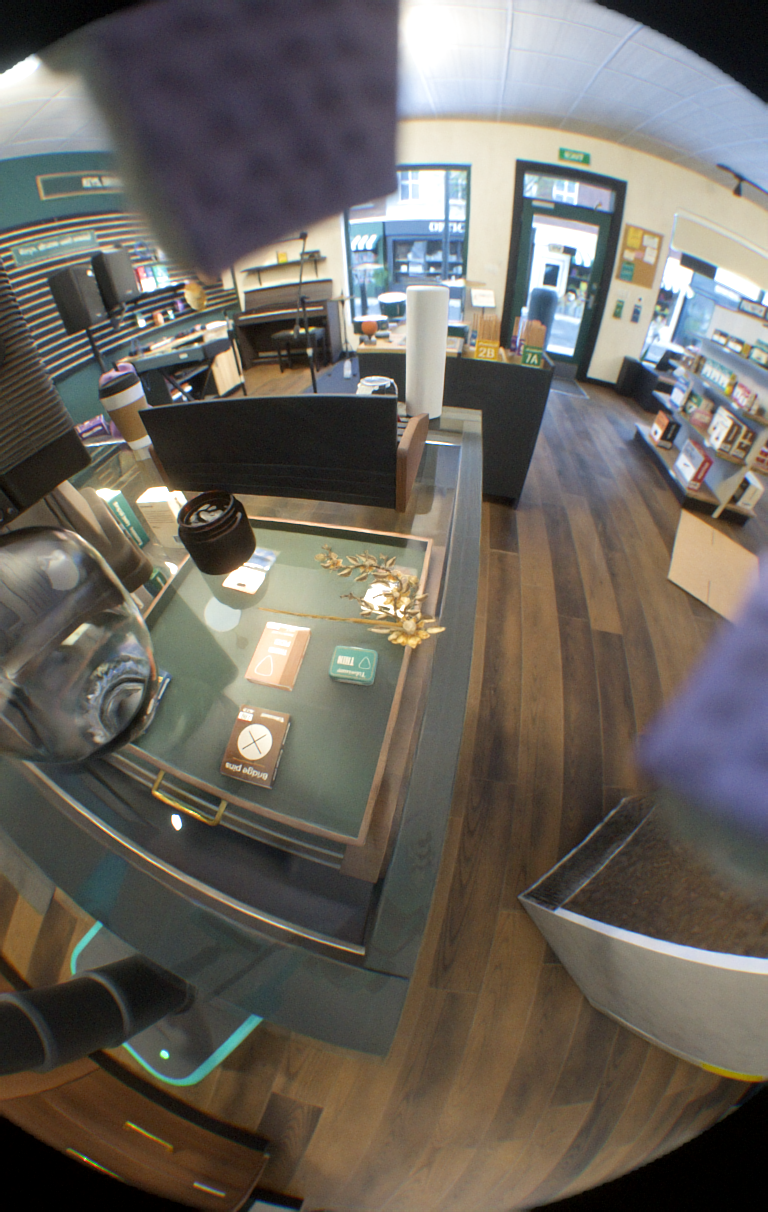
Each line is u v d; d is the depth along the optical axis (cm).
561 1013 46.4
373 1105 33.2
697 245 161.4
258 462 27.7
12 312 10.3
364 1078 39.9
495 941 64.2
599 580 141.2
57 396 16.9
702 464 153.2
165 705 43.1
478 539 26.7
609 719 101.3
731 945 14.2
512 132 146.0
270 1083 37.5
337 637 49.1
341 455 25.2
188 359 168.2
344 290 333.5
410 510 177.8
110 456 260.0
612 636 122.2
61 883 11.6
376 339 141.2
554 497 182.1
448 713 18.1
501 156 171.6
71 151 80.4
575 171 158.4
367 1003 9.2
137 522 63.1
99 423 51.0
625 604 131.6
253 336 396.4
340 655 45.2
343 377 339.6
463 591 23.5
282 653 46.1
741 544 152.8
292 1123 27.5
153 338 261.8
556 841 79.8
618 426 255.2
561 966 56.0
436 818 14.7
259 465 27.9
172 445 28.1
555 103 86.3
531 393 124.7
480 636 127.5
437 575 56.4
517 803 88.8
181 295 269.3
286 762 38.1
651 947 24.1
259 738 38.6
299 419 23.5
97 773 41.4
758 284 149.9
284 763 38.1
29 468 16.4
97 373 218.9
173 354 166.4
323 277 324.0
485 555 154.4
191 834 34.8
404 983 9.8
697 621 121.8
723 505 160.3
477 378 127.3
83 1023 18.5
